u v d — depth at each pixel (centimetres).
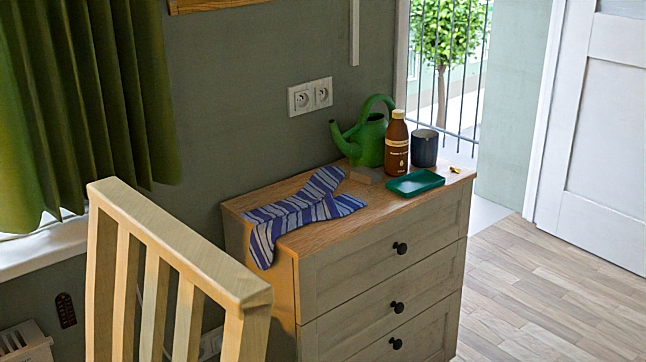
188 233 82.5
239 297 69.3
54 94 112.0
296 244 135.9
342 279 147.8
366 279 153.1
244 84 150.7
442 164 174.5
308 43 159.8
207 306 166.4
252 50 149.0
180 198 149.1
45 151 114.4
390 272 159.0
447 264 177.8
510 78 281.3
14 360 119.6
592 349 210.4
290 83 160.2
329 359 153.7
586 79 245.8
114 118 123.6
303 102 164.9
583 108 250.4
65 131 115.3
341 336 154.1
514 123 286.8
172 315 159.4
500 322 224.2
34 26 107.1
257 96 154.5
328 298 145.5
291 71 159.1
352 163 172.6
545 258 262.5
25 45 111.1
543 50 264.3
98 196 94.1
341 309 150.3
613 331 218.8
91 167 122.1
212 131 148.9
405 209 152.9
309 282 139.0
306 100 164.7
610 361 204.9
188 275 76.8
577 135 256.1
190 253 77.9
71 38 115.7
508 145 293.2
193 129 145.2
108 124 125.5
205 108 145.5
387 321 165.7
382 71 181.9
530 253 266.3
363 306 156.0
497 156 300.1
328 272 142.8
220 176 155.0
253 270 152.0
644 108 229.7
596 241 261.0
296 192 159.5
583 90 248.2
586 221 262.3
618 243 252.6
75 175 120.1
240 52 146.9
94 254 99.3
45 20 106.3
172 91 138.3
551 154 267.6
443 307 183.5
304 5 154.9
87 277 102.4
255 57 150.2
